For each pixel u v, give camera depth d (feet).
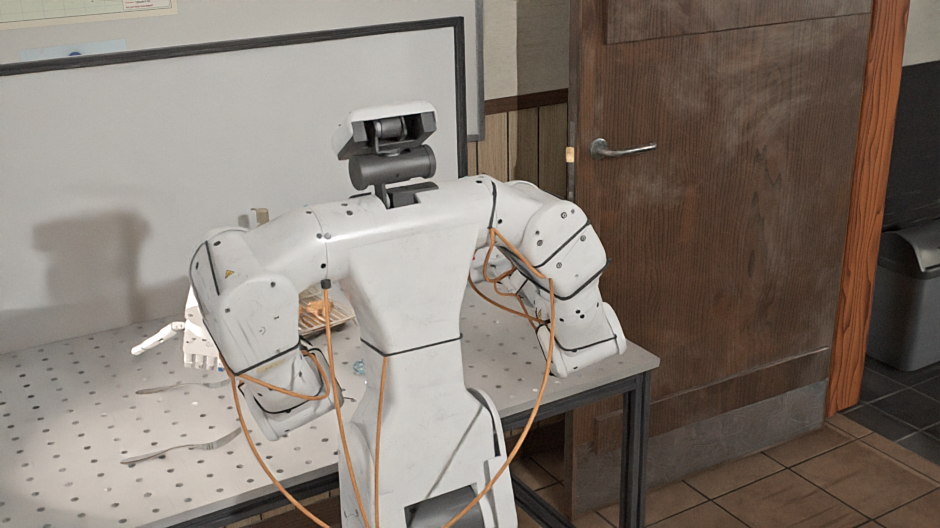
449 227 4.546
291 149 7.676
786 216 9.458
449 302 4.616
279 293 4.183
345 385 6.512
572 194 8.255
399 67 7.934
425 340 4.594
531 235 4.725
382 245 4.400
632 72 8.107
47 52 6.906
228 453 5.813
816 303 10.040
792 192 9.399
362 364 6.744
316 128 7.729
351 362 6.809
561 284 4.895
